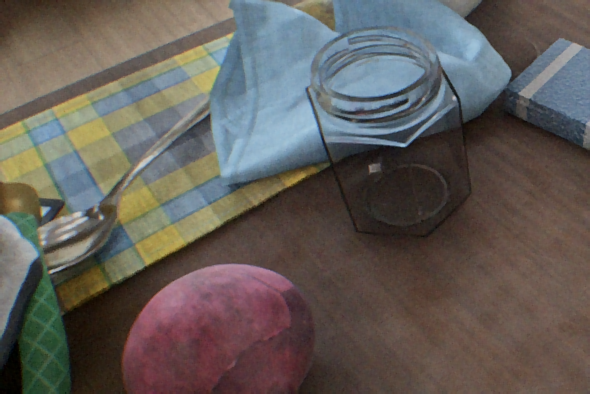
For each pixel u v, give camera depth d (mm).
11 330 259
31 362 256
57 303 280
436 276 330
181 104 410
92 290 314
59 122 396
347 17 432
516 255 340
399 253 339
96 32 1639
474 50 411
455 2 467
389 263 334
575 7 508
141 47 1600
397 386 288
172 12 1711
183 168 372
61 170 368
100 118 399
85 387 283
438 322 311
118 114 402
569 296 324
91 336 300
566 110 393
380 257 337
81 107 406
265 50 410
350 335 305
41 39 1613
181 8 1725
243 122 393
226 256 334
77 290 314
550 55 431
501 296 322
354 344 302
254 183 366
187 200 356
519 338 307
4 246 275
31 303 269
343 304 317
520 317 315
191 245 338
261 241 341
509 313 316
